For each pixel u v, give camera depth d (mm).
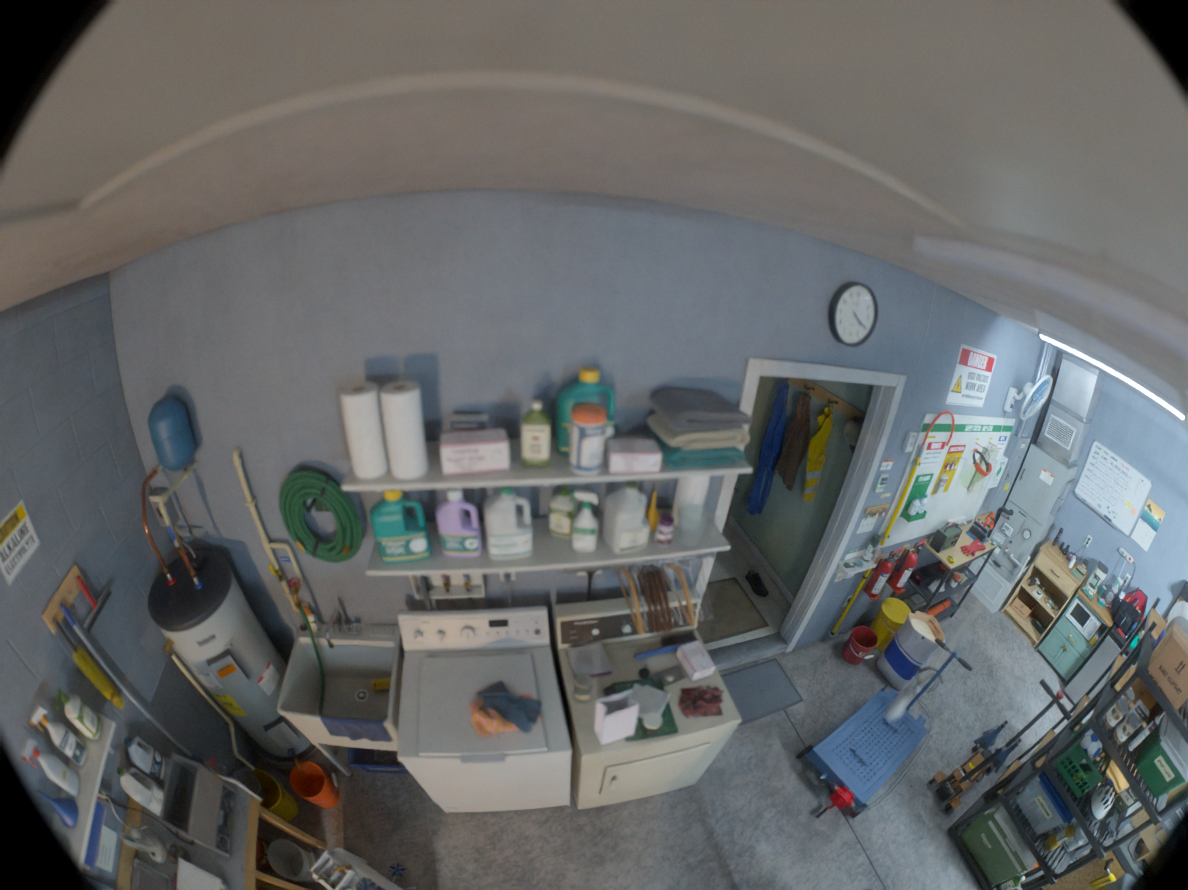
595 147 617
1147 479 1489
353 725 1303
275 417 1259
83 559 603
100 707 434
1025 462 2783
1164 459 1269
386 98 288
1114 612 1570
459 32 187
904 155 311
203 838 415
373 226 1086
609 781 1516
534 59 251
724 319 1537
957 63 110
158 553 1002
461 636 1710
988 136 175
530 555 1524
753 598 3277
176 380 1038
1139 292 218
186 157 223
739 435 1489
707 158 610
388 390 1134
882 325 1724
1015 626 2789
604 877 1379
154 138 136
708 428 1421
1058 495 2399
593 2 160
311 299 1126
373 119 374
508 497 1409
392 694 1479
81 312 560
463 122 451
